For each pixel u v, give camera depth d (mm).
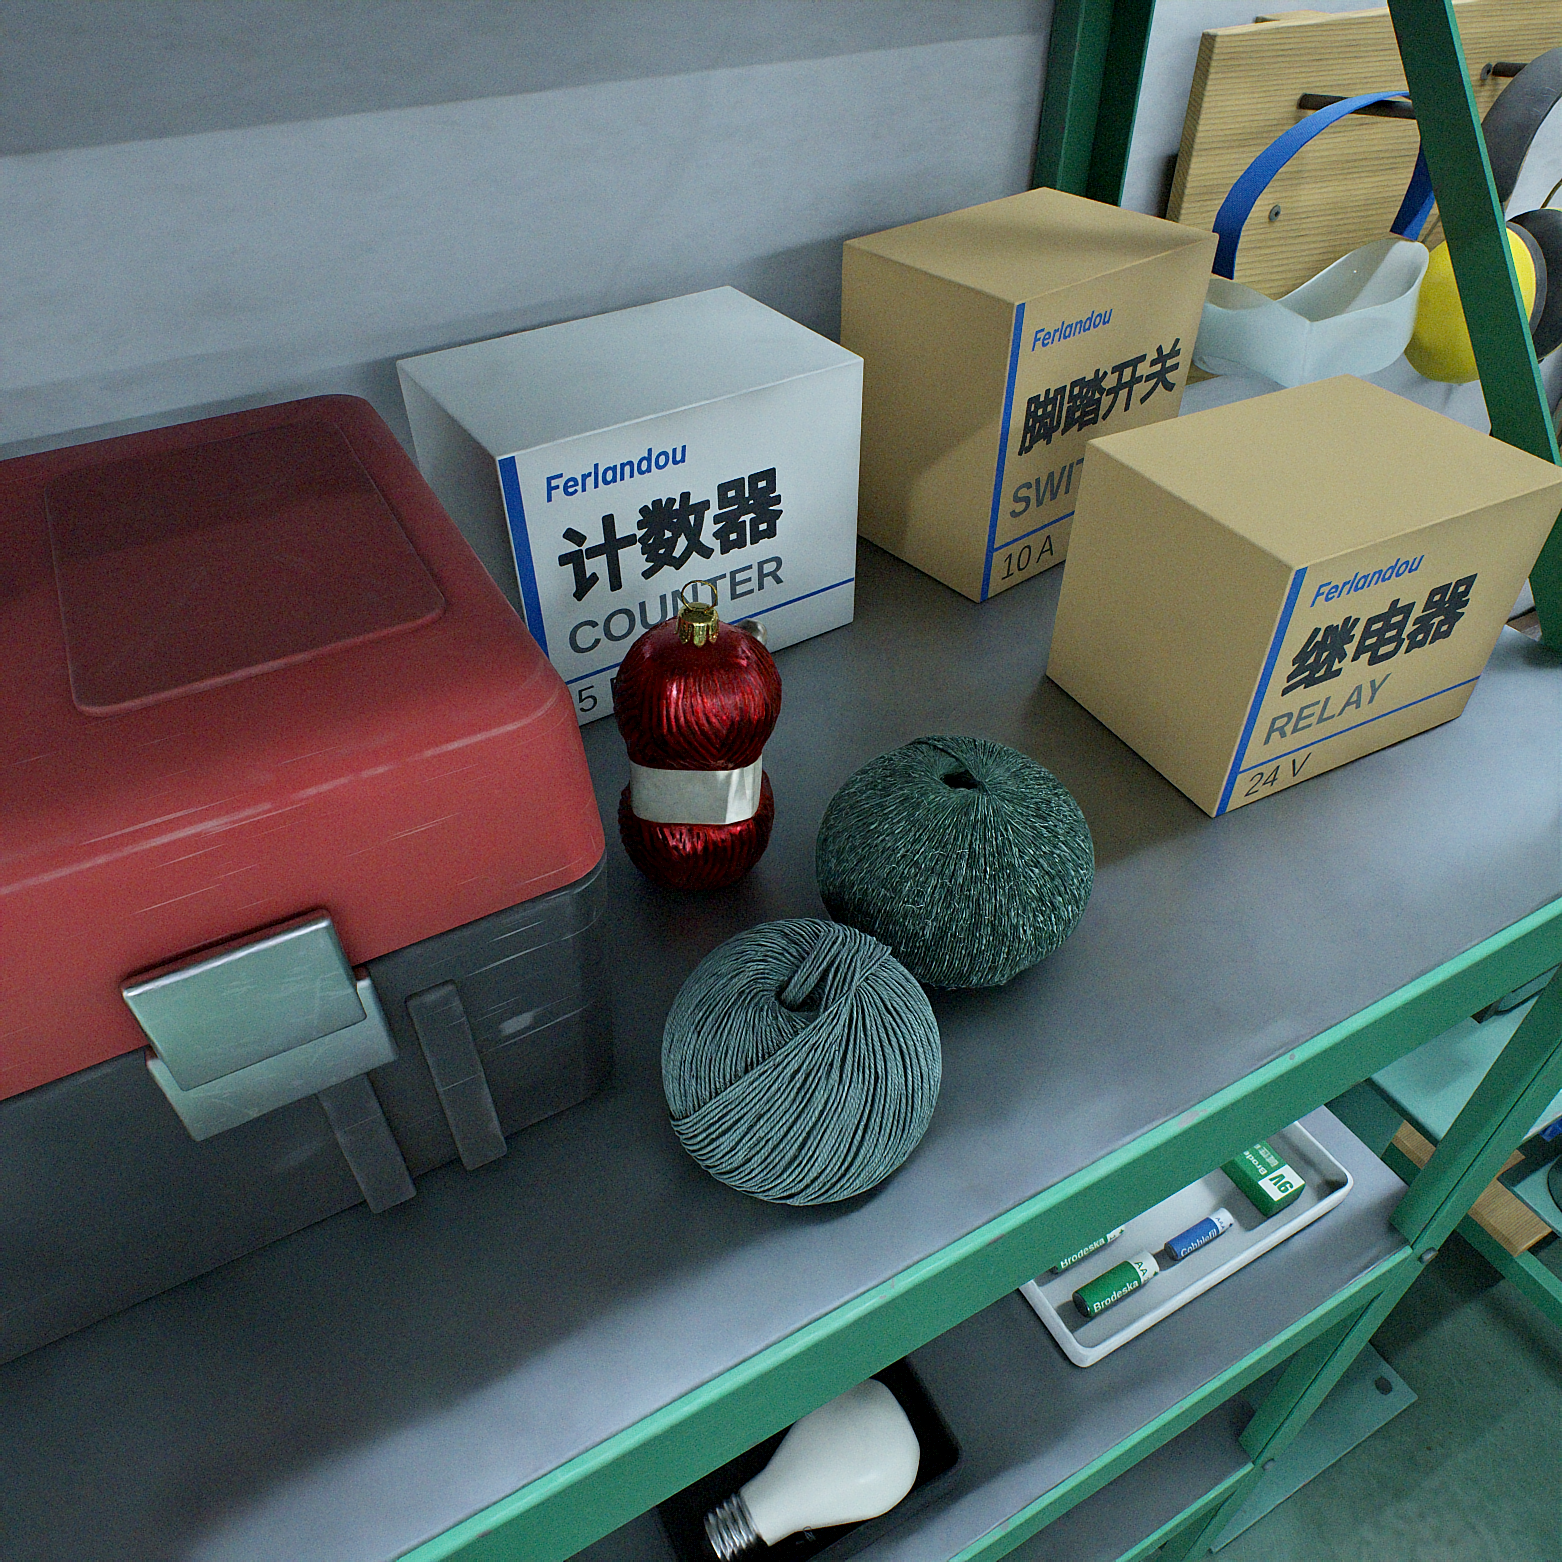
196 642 244
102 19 416
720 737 338
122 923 217
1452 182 470
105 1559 249
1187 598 393
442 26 467
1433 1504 1337
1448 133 465
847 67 557
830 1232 302
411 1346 281
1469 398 978
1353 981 361
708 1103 287
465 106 488
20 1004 216
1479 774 434
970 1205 307
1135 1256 627
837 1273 294
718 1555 515
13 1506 256
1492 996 406
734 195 567
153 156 446
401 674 237
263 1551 249
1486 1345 1469
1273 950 371
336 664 240
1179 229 502
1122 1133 322
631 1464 272
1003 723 461
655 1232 302
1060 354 470
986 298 447
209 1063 238
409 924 250
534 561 408
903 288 479
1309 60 649
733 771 353
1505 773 434
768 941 310
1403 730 444
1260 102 649
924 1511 551
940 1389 592
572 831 259
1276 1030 348
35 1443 266
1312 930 377
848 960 301
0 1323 266
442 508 301
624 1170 316
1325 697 402
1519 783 430
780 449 439
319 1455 263
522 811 248
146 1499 257
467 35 473
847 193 595
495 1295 290
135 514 286
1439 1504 1337
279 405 340
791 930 314
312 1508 255
